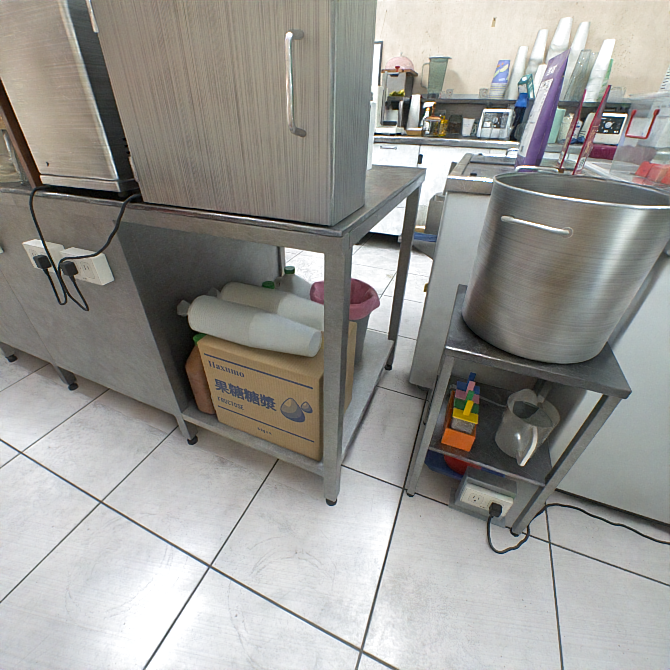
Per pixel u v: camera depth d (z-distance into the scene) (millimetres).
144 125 506
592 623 729
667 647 688
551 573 816
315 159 431
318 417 792
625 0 2026
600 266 501
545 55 2319
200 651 688
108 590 775
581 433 652
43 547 849
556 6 2167
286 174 457
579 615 742
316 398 757
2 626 707
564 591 783
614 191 644
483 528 910
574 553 855
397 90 2514
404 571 822
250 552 855
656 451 770
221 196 519
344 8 361
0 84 616
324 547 868
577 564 832
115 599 761
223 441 1147
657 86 2170
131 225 743
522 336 611
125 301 826
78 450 1104
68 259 769
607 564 832
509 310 608
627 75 2203
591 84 2148
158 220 600
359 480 1032
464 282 986
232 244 1091
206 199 534
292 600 769
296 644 701
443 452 834
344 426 998
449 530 906
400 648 697
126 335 914
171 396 994
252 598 770
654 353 663
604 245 483
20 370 1442
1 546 846
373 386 1146
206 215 550
